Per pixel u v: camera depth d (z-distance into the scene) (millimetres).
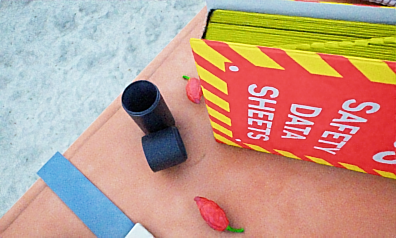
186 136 489
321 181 426
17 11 1499
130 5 1390
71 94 1222
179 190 453
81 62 1288
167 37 1272
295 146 396
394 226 386
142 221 442
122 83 1205
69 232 450
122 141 499
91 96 1202
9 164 1127
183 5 1336
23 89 1274
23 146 1151
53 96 1233
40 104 1226
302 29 235
